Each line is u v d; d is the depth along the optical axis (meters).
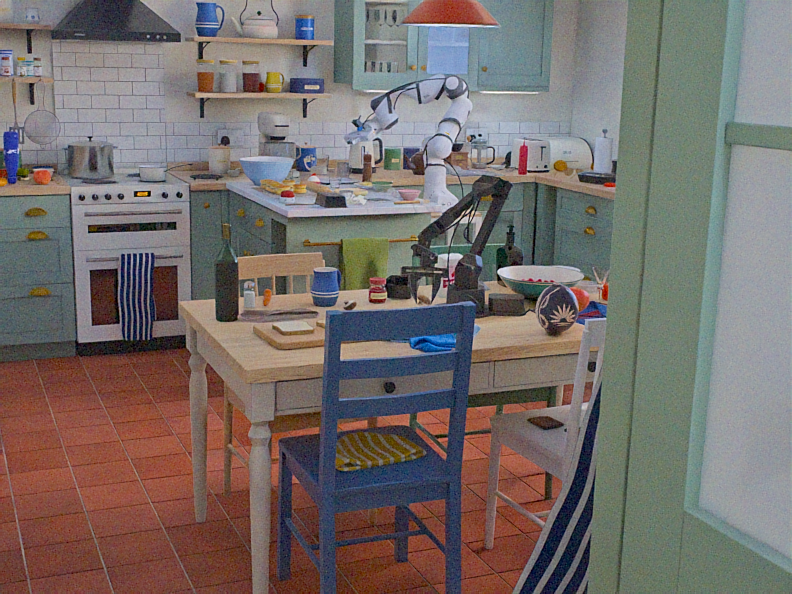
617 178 1.328
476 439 4.616
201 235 5.780
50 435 4.544
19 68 5.601
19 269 5.464
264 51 6.302
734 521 1.152
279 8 6.282
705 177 1.126
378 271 4.973
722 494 1.167
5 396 5.038
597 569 1.429
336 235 4.959
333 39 6.446
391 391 3.032
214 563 3.440
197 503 3.717
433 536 3.187
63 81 5.901
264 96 6.124
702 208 1.134
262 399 2.899
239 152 6.363
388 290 3.720
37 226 5.445
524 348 3.164
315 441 3.237
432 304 3.649
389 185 5.471
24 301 5.507
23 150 5.903
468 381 2.924
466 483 4.135
